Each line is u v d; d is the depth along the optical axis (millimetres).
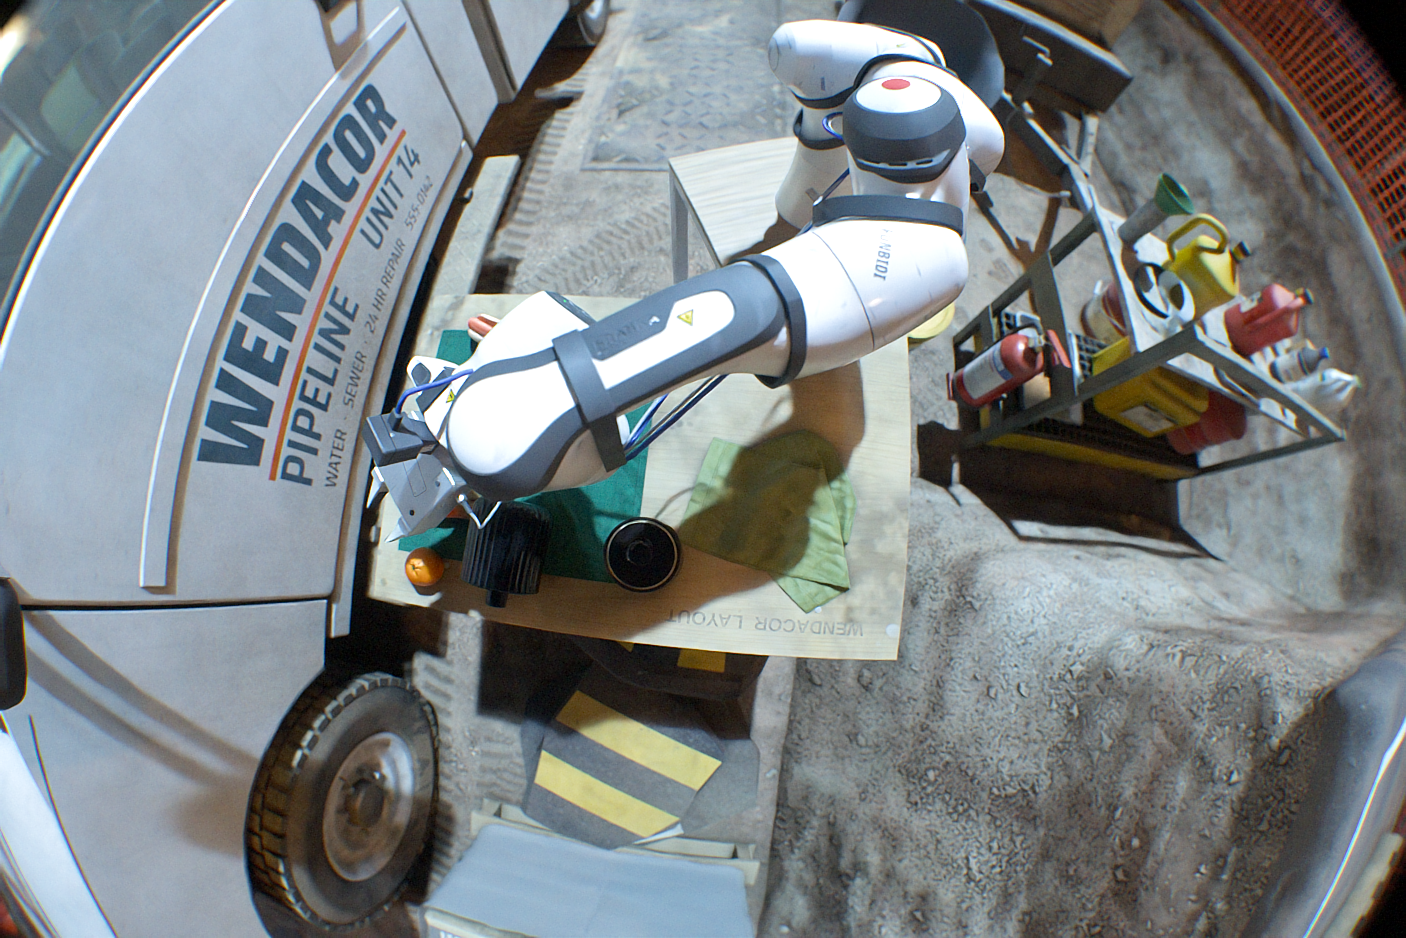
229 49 274
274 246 549
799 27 395
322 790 726
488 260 1610
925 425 1496
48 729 159
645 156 1684
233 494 560
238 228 456
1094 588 862
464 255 1170
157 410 391
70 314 214
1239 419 897
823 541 632
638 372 284
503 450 288
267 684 624
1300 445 692
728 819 1295
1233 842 227
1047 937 467
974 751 847
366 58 558
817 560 631
